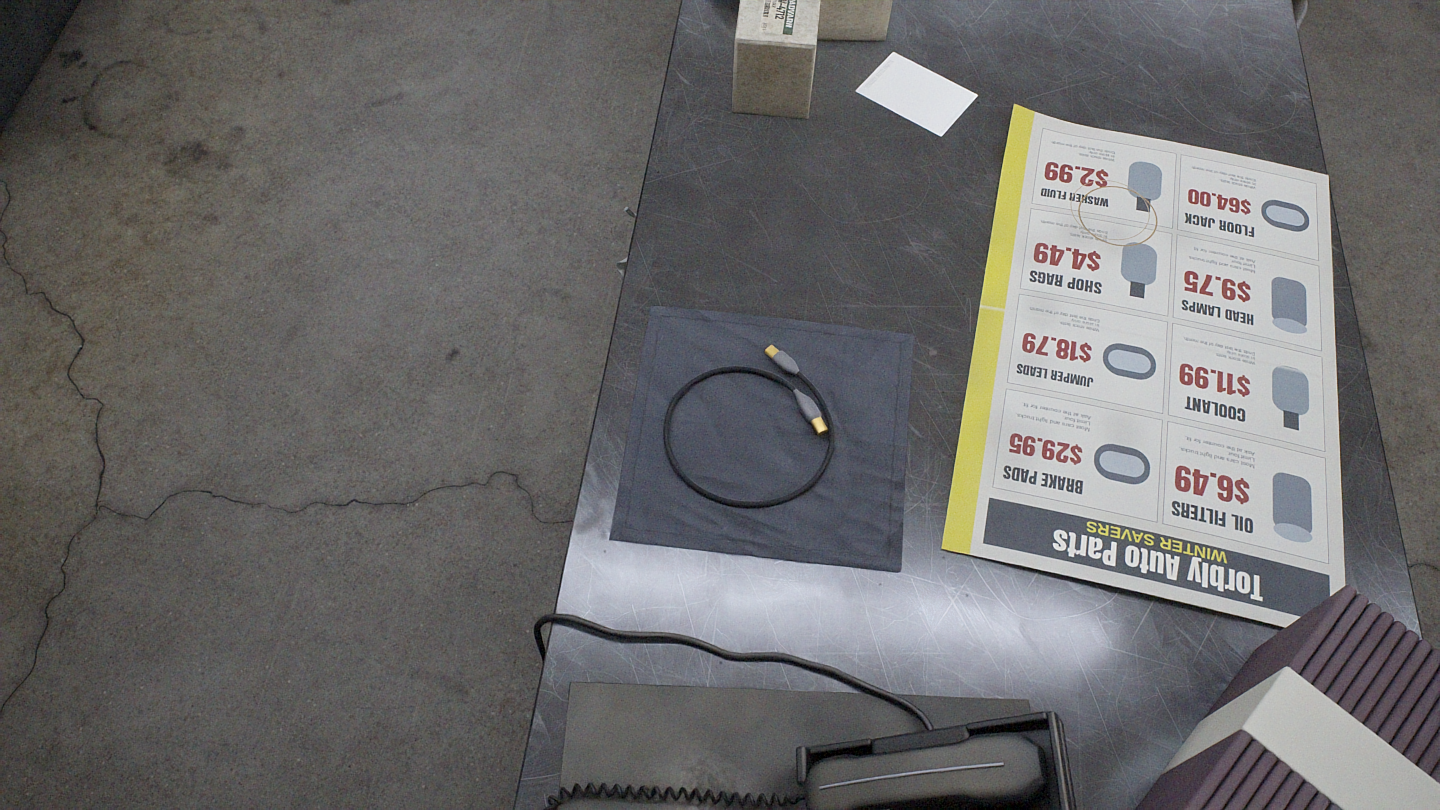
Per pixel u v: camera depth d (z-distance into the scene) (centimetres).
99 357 221.5
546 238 238.5
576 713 87.9
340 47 267.1
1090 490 98.2
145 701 187.0
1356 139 256.9
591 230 239.8
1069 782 73.5
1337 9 279.5
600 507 97.4
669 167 117.6
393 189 244.8
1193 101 123.7
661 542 95.7
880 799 76.4
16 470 208.5
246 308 228.0
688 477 98.4
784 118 121.5
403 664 190.8
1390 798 71.2
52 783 180.0
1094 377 104.2
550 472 210.0
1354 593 78.3
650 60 266.5
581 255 236.3
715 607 92.9
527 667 190.9
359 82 261.3
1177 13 131.0
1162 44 128.3
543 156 250.4
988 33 128.8
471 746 184.0
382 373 220.6
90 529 202.7
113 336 224.0
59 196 242.3
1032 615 93.0
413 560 200.6
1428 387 222.7
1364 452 101.4
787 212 114.7
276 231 238.3
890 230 113.7
